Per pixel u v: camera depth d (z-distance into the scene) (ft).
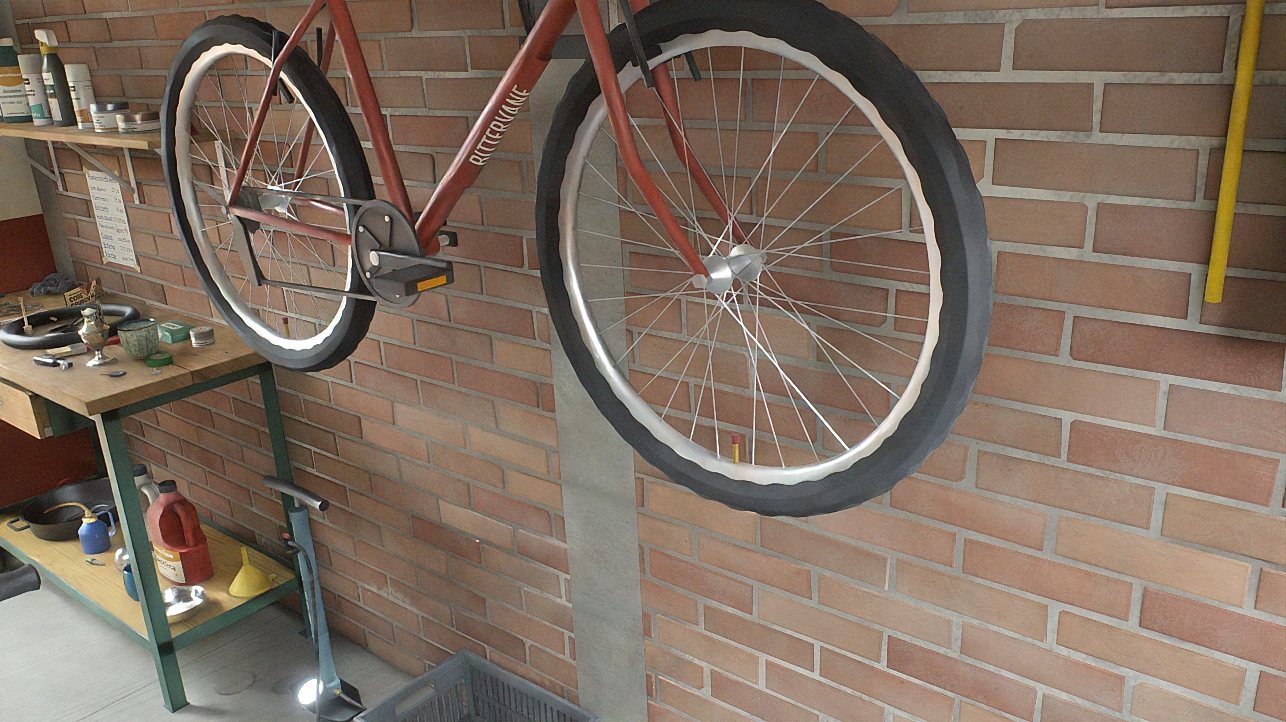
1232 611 4.380
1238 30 3.763
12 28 10.292
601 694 7.338
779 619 6.035
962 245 3.424
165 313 9.802
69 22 9.485
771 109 5.073
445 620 8.373
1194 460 4.288
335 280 7.948
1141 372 4.334
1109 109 4.101
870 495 3.993
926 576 5.298
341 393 8.374
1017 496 4.844
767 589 6.047
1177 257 4.101
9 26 10.324
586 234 6.124
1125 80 4.048
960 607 5.221
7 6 10.219
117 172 9.735
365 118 5.282
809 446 5.548
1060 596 4.852
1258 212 3.891
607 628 7.087
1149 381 4.311
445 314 7.199
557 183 4.550
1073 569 4.775
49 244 11.300
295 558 9.357
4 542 10.388
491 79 6.247
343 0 5.210
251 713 8.613
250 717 8.564
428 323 7.358
